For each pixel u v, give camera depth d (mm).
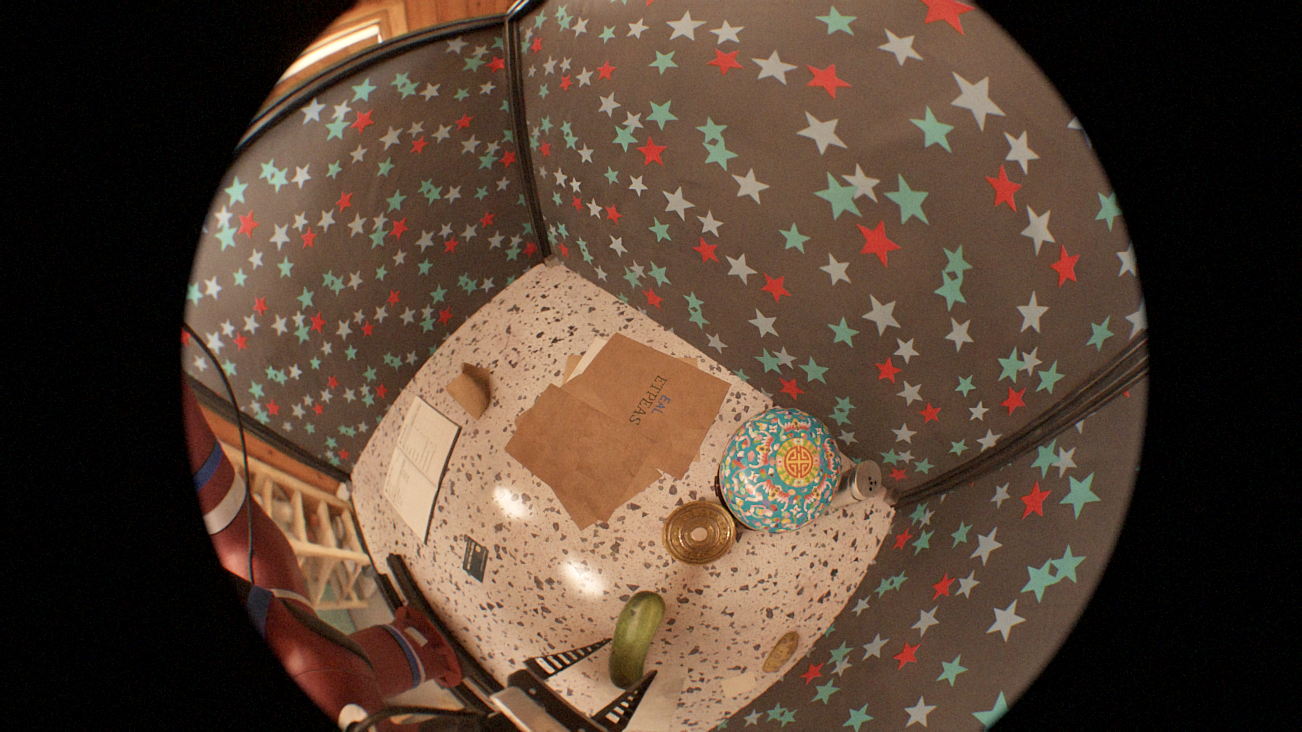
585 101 244
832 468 312
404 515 307
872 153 120
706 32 85
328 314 178
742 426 375
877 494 386
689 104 194
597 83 204
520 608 273
